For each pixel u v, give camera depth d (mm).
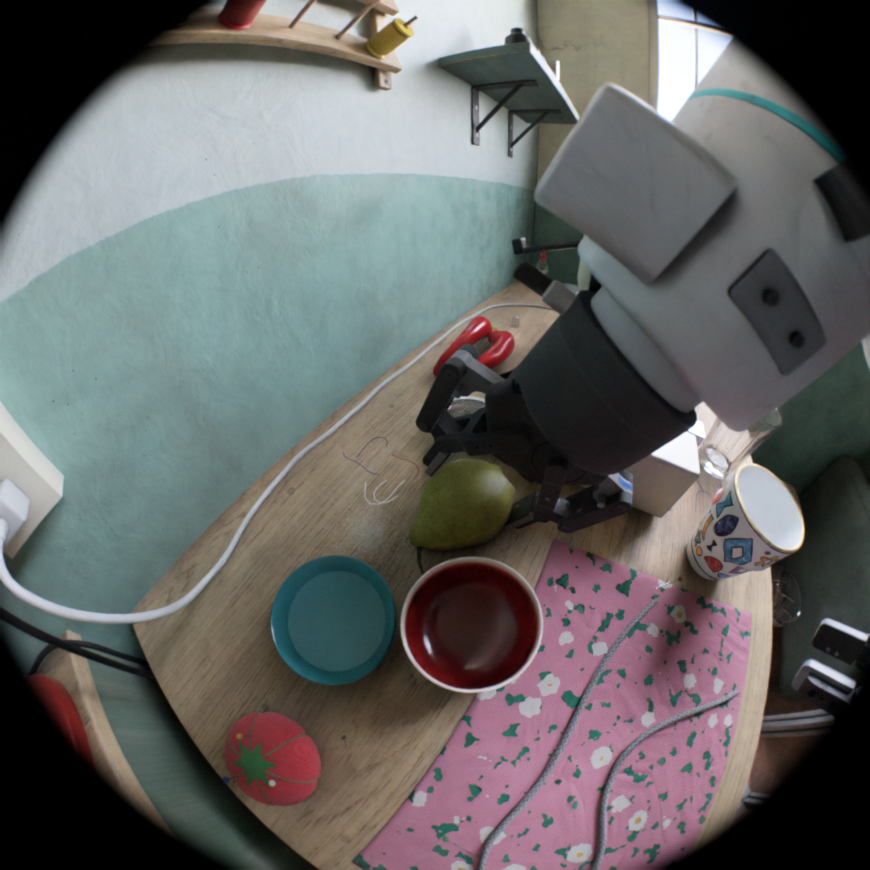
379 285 345
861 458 377
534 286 104
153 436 167
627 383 81
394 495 264
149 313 136
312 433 328
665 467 186
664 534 214
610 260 66
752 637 125
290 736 99
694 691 113
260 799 61
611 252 54
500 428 154
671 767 77
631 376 79
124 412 140
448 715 134
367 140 220
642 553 205
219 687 129
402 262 363
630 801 68
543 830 66
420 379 398
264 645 161
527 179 590
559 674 147
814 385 455
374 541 231
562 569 204
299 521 244
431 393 160
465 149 353
